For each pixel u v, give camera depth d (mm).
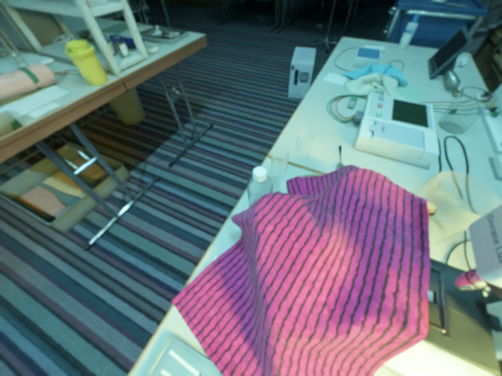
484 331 259
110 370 891
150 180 1576
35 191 1488
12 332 978
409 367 306
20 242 1265
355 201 394
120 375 881
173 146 1825
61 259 1197
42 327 990
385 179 426
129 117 1967
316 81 991
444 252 461
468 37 889
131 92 1853
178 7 5236
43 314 1024
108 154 1764
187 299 401
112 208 1417
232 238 485
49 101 881
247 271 422
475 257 191
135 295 1076
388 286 288
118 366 899
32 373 887
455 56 900
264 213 373
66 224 1279
